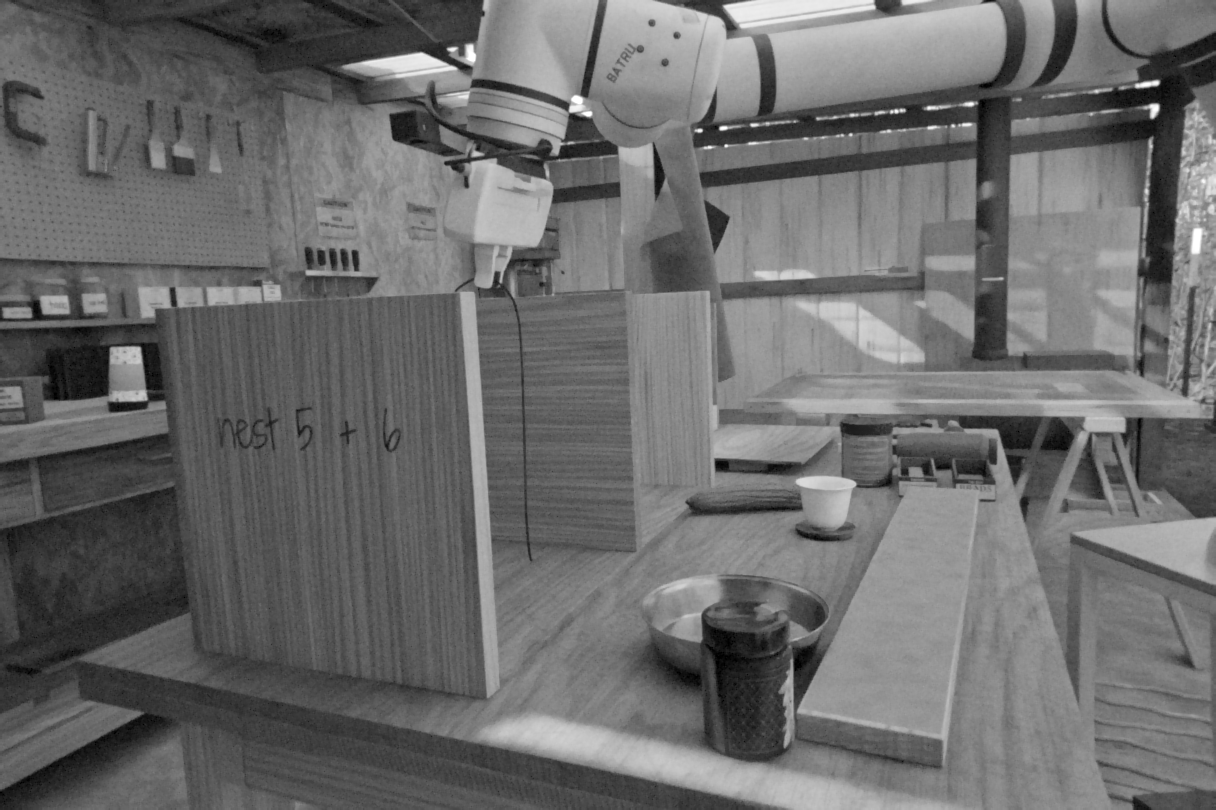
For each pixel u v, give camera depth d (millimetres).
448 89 3501
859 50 893
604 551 889
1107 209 4066
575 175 5280
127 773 1955
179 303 2705
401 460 590
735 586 706
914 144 4446
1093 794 452
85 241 2497
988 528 952
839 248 4677
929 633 624
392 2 2549
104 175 2504
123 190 2608
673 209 1786
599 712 564
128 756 2030
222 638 689
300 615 650
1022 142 4204
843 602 744
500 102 751
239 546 666
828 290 4697
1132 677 2198
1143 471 4127
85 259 2497
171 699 653
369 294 3731
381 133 3802
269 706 607
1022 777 468
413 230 4025
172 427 677
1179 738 1916
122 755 2037
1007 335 4324
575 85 774
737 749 491
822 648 650
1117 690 2130
